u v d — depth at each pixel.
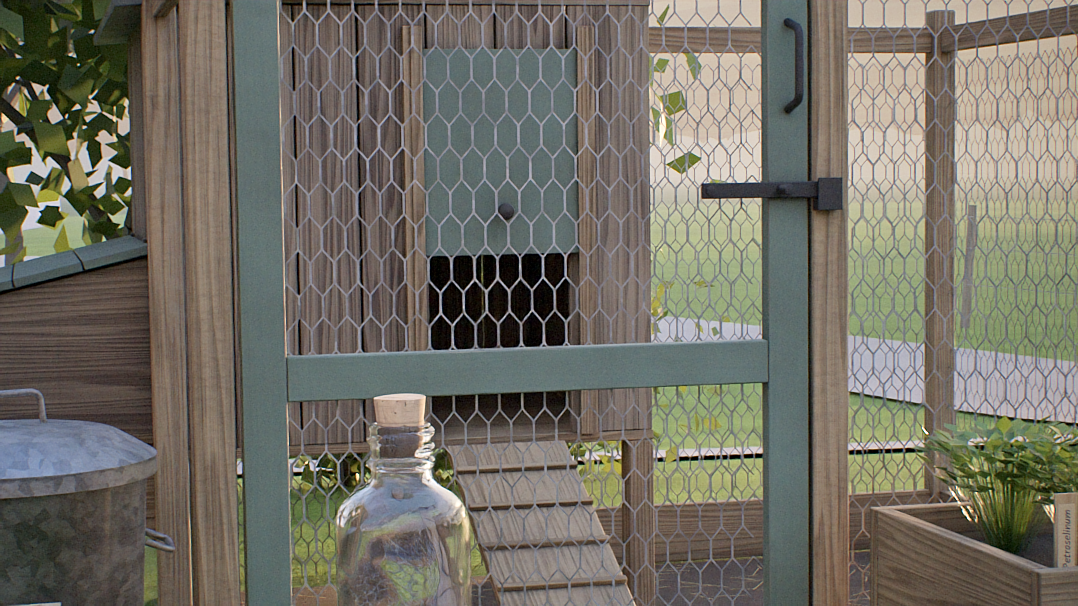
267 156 2.576
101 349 3.548
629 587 3.693
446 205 3.535
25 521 2.644
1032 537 2.770
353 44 3.495
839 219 2.770
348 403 3.540
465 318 4.463
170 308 3.383
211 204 2.563
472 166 3.541
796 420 2.777
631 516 3.680
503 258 4.474
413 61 3.493
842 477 2.800
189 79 2.545
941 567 2.535
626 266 3.643
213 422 2.585
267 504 2.609
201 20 2.543
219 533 2.597
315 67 3.482
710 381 2.743
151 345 3.406
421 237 3.520
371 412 3.550
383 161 3.522
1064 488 2.619
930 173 4.729
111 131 6.468
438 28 3.528
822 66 2.748
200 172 2.557
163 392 3.391
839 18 2.748
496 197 2.683
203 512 2.590
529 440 3.624
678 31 4.550
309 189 3.495
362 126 3.509
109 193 5.555
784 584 2.791
